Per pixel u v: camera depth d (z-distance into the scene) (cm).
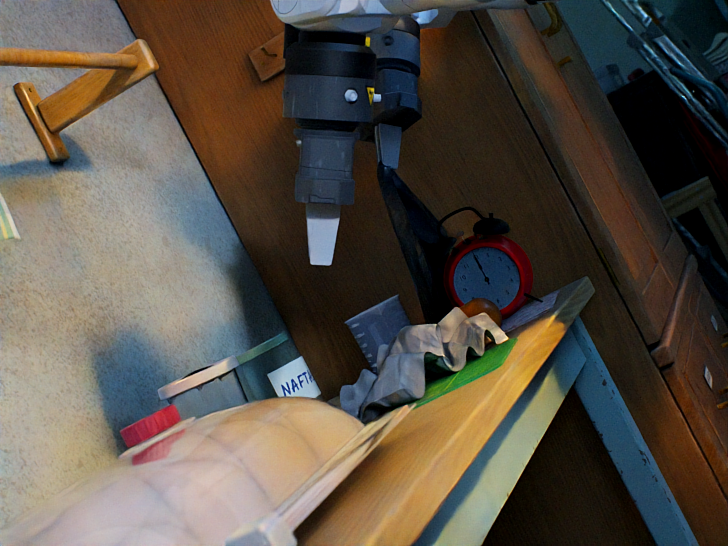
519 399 122.5
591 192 182.6
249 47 185.3
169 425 93.8
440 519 89.3
